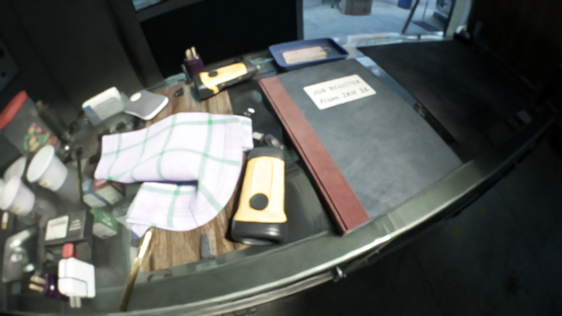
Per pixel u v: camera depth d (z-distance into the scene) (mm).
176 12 1185
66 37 896
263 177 254
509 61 484
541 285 680
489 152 303
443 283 895
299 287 631
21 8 535
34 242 231
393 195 244
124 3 971
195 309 592
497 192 1150
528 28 342
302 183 855
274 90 369
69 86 1154
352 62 415
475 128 321
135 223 243
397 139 292
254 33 1515
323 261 236
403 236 695
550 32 267
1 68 509
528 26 338
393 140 292
